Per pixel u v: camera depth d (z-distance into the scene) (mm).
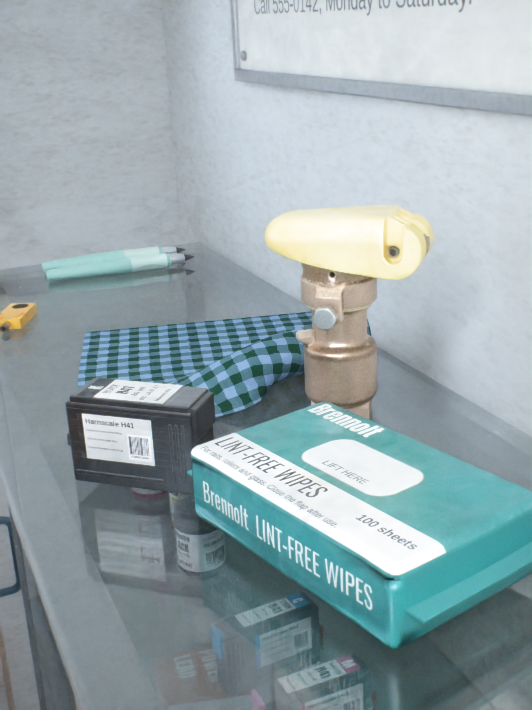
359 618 435
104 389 580
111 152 1265
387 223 596
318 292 618
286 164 954
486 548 437
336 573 439
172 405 553
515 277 638
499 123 624
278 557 478
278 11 893
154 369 773
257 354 710
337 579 440
